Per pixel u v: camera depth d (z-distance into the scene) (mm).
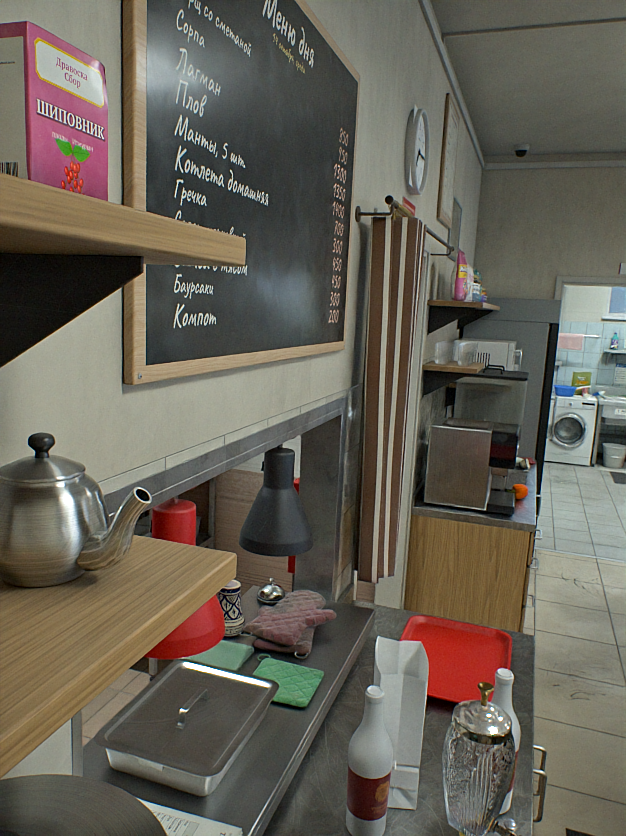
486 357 3976
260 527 1572
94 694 422
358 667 1772
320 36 1359
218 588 585
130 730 1254
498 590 3169
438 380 3238
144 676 3199
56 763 810
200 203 963
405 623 2034
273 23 1137
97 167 526
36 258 521
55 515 506
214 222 1009
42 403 722
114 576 552
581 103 3569
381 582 3268
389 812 1266
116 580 545
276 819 1236
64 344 746
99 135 524
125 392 868
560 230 4768
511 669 1799
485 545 3156
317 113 1389
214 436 1129
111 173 794
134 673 3221
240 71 1039
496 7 2502
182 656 1098
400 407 1939
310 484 1954
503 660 1834
